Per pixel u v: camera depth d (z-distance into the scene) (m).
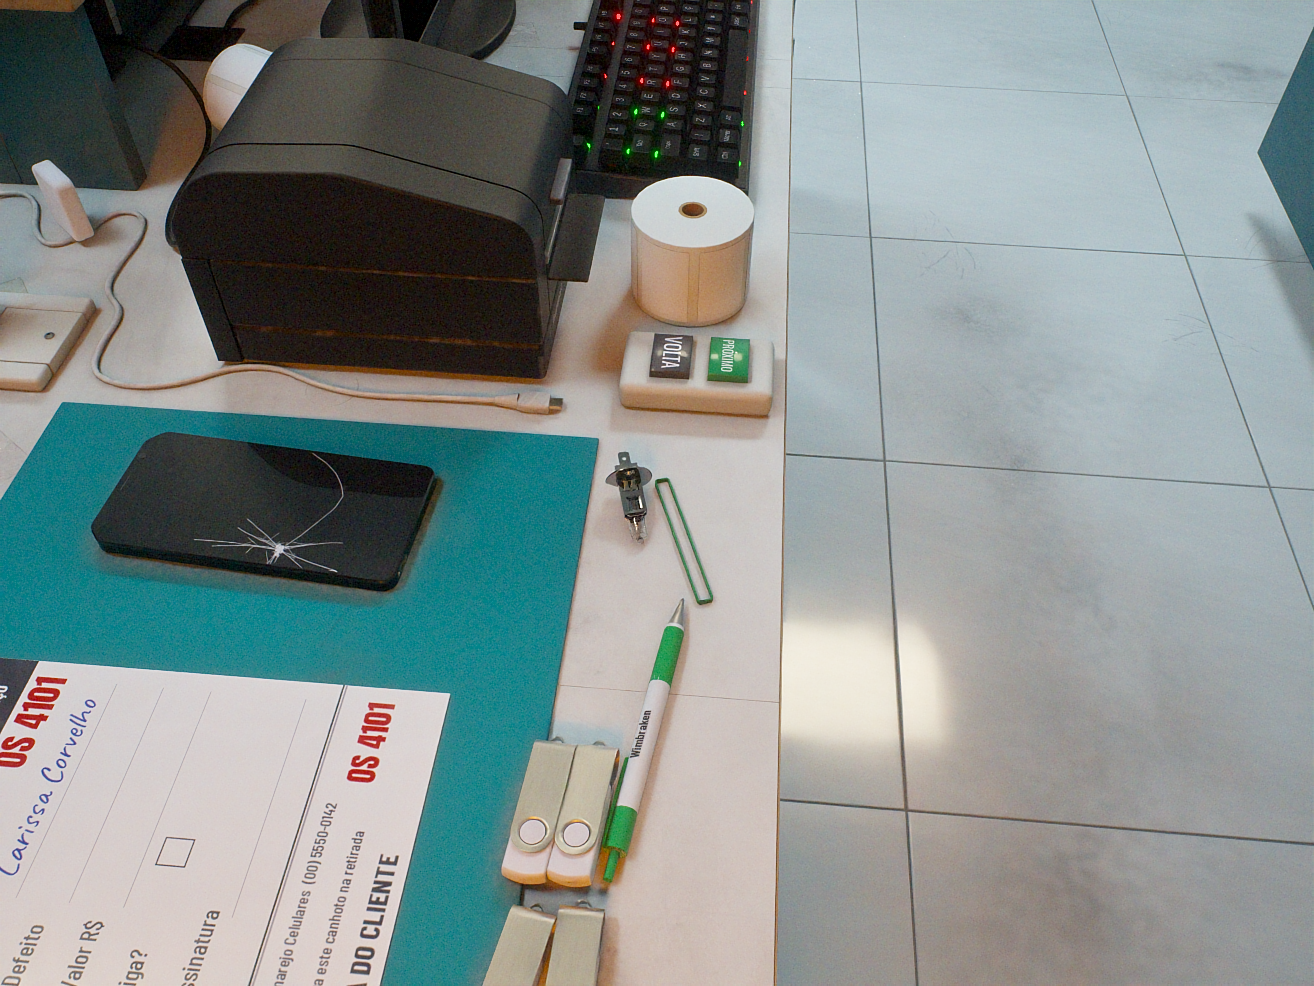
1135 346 2.016
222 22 0.935
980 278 2.141
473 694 0.509
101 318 0.684
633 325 0.684
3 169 0.769
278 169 0.559
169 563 0.557
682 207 0.665
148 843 0.460
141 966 0.428
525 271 0.588
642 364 0.634
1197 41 2.772
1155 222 2.267
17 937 0.434
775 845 0.466
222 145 0.580
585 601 0.547
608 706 0.509
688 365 0.626
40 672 0.513
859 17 2.839
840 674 1.556
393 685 0.512
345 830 0.464
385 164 0.569
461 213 0.565
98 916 0.440
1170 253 2.199
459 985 0.425
